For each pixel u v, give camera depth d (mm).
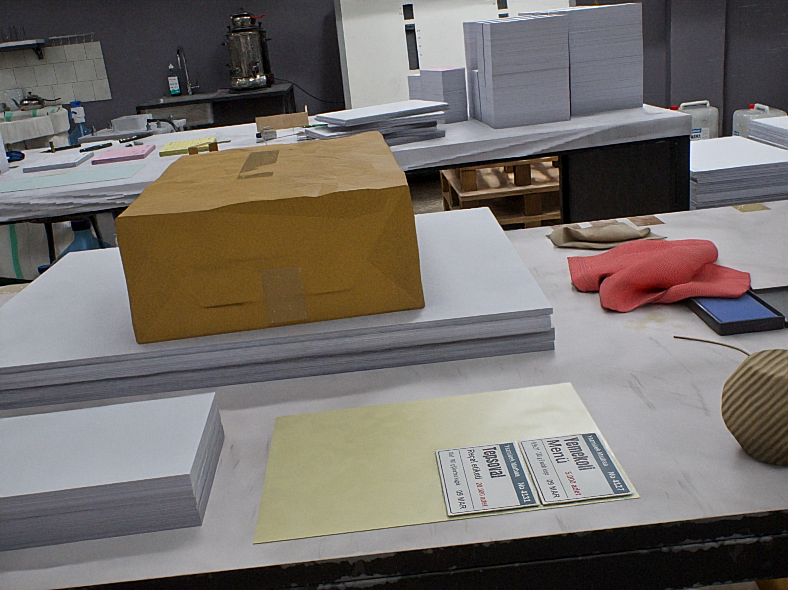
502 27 2105
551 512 624
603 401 784
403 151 2024
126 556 628
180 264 894
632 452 692
